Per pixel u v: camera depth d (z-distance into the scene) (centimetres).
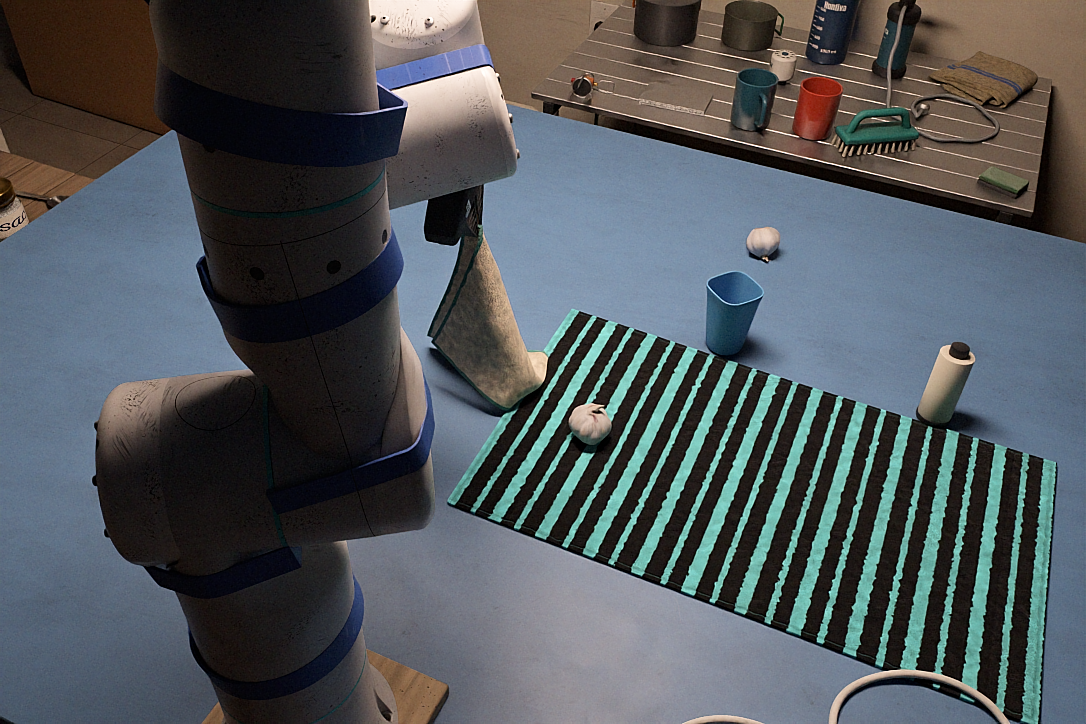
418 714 89.8
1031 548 107.5
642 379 126.2
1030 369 130.2
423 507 61.4
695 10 214.5
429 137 75.7
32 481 111.5
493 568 104.2
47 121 329.1
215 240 50.5
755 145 185.7
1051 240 153.0
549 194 159.2
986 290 142.9
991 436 120.7
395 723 88.3
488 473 113.6
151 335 130.8
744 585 102.9
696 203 158.3
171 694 92.5
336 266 51.3
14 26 323.5
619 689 94.1
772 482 113.6
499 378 118.6
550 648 97.2
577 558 105.4
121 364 126.4
